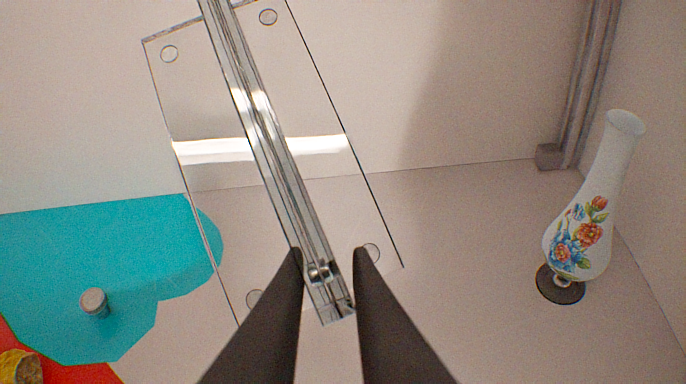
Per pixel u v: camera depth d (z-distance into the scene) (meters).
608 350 0.380
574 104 0.515
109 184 0.571
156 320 0.446
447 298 0.447
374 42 0.472
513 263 0.472
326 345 0.418
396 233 0.517
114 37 0.436
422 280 0.466
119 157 0.543
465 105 0.534
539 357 0.387
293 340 0.079
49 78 0.455
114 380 0.393
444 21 0.459
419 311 0.439
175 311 0.454
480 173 0.583
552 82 0.517
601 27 0.435
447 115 0.543
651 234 0.420
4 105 0.468
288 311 0.080
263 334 0.068
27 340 0.424
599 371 0.366
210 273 0.490
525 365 0.383
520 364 0.384
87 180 0.563
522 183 0.564
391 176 0.590
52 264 0.509
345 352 0.411
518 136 0.572
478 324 0.421
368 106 0.526
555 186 0.555
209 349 0.420
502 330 0.413
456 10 0.451
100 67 0.457
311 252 0.103
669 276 0.389
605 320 0.405
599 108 0.503
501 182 0.568
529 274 0.459
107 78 0.467
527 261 0.472
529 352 0.392
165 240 0.531
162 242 0.529
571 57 0.494
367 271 0.095
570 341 0.394
